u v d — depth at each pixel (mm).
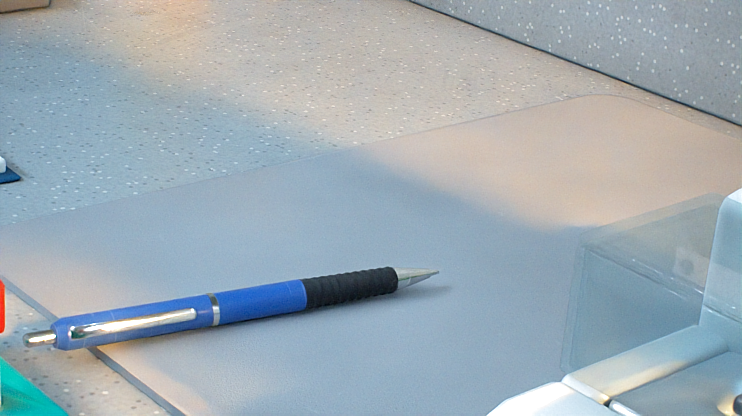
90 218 554
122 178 599
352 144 653
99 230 545
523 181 620
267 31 795
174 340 474
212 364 463
